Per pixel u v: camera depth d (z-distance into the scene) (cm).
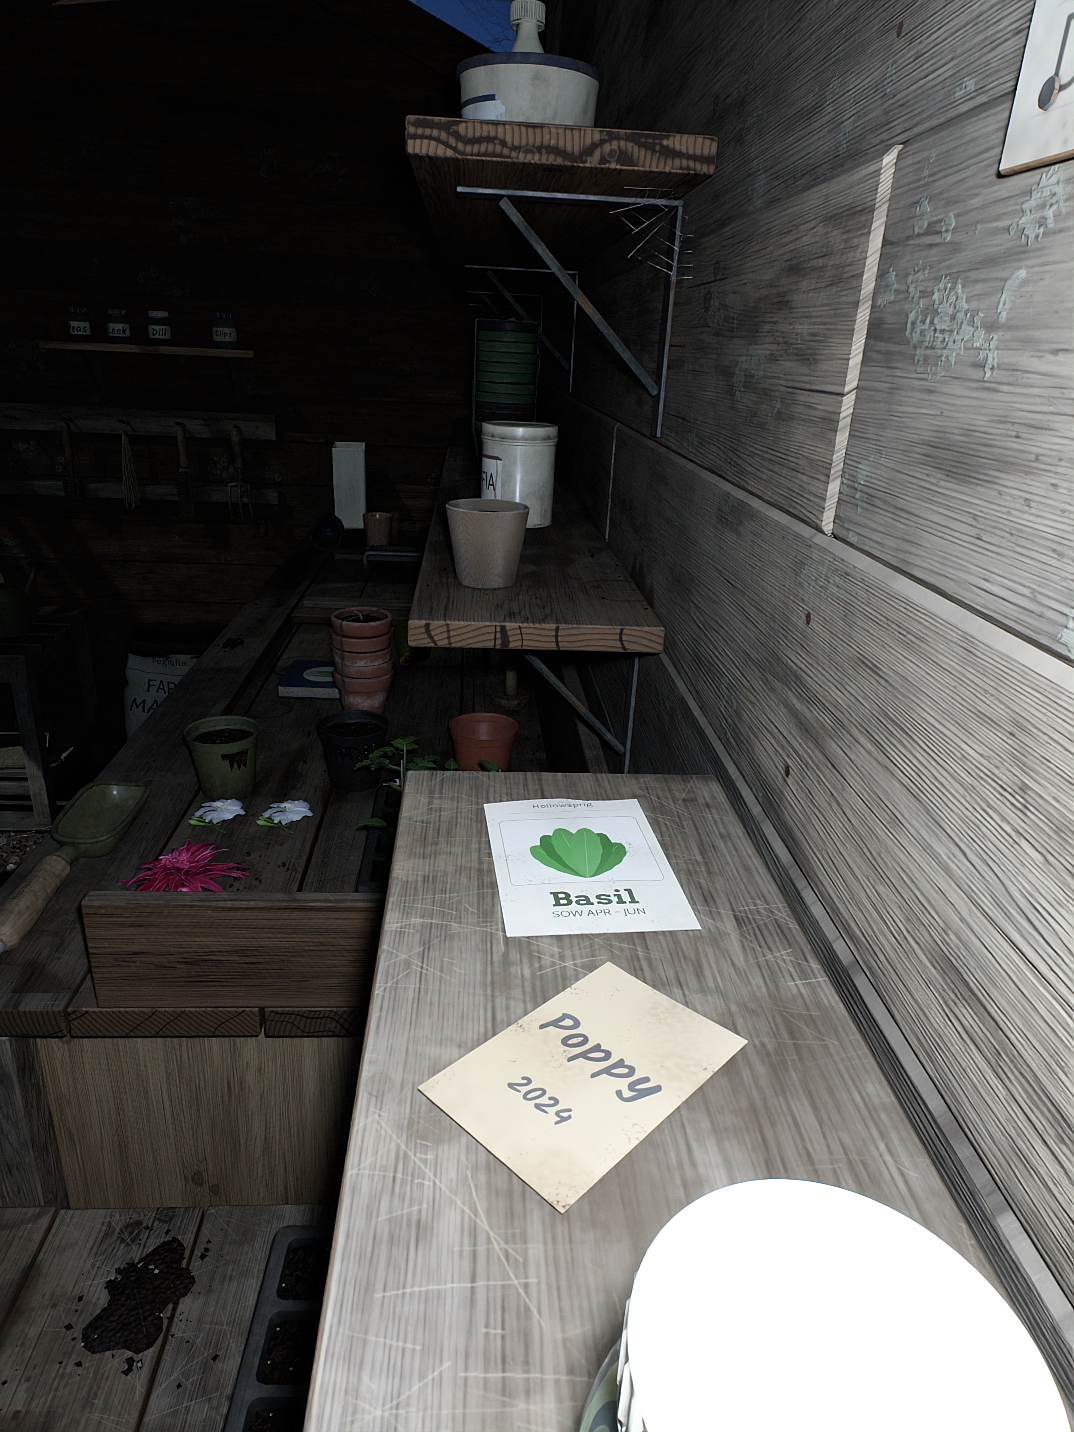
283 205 269.4
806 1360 12.9
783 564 45.1
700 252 62.5
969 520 28.4
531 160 56.5
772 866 45.4
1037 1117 24.5
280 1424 54.4
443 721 142.3
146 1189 92.4
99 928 75.7
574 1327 23.2
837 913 37.8
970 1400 12.6
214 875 96.4
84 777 312.8
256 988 79.0
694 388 63.4
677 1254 14.4
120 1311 64.4
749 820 49.2
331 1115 90.2
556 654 123.0
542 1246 25.3
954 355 29.5
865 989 35.1
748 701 50.2
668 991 35.6
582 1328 23.2
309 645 174.1
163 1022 79.9
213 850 103.9
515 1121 28.8
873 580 35.1
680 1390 12.5
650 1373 12.7
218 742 114.1
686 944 38.5
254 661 156.8
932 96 31.1
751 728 49.6
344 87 258.8
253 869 100.6
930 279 31.2
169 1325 64.7
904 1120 30.1
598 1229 25.8
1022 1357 13.1
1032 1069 24.8
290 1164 92.3
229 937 76.8
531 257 117.0
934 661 30.4
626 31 96.8
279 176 266.2
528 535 99.6
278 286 277.2
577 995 34.8
